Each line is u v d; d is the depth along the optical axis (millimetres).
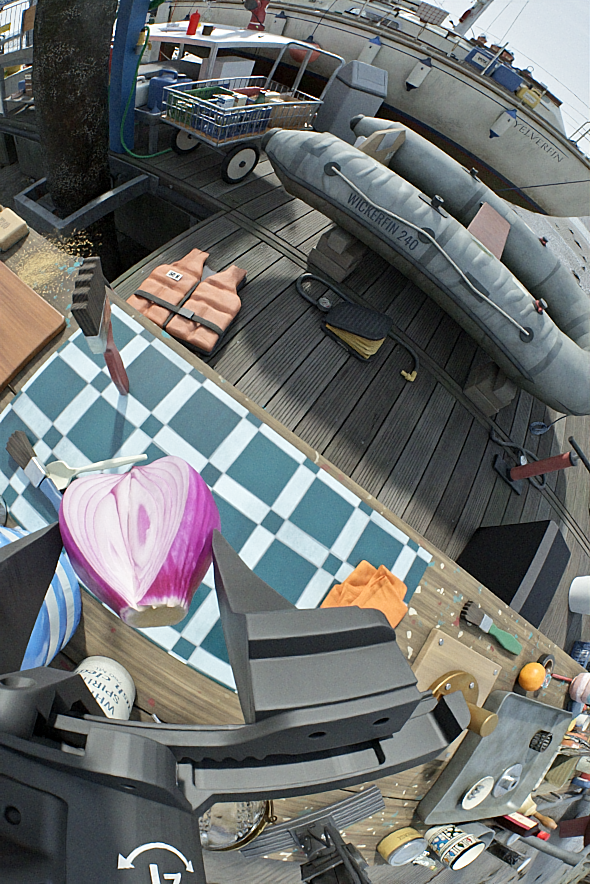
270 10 1249
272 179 1683
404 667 51
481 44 1198
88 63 501
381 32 1297
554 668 511
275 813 290
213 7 1213
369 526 442
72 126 807
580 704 498
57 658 274
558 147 1805
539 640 509
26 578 83
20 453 301
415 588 443
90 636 298
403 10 1093
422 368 1626
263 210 1576
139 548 112
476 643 457
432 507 1445
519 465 1606
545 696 488
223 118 1044
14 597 75
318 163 1014
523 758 430
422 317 1734
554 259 1473
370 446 1411
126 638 313
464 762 358
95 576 94
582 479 2003
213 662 337
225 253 1421
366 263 1703
